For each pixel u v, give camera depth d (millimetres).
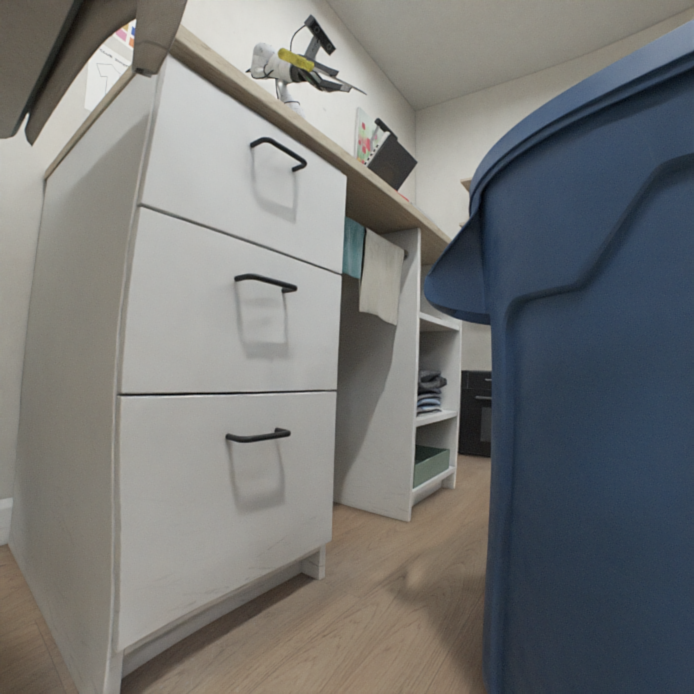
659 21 1726
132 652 435
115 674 378
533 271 357
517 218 380
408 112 2483
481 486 1360
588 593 289
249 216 547
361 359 1160
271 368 585
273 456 583
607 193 283
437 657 485
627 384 279
